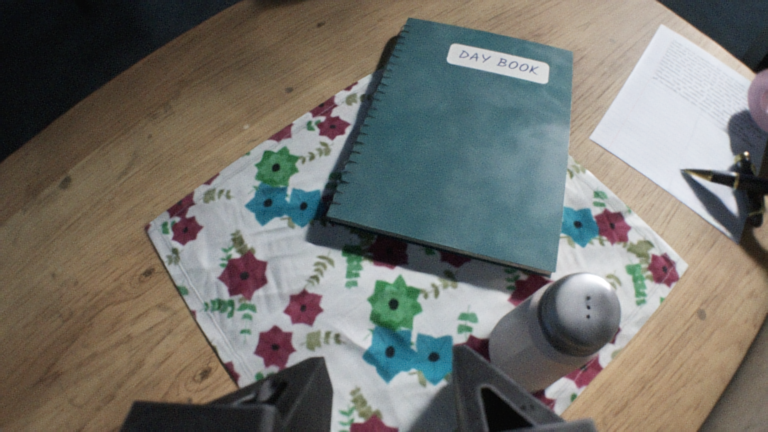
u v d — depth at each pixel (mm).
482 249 303
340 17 450
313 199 343
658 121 372
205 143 375
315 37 436
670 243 314
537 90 372
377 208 321
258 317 299
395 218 317
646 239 316
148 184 357
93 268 321
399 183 330
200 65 426
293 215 337
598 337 179
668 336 280
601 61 411
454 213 317
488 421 109
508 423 100
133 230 336
